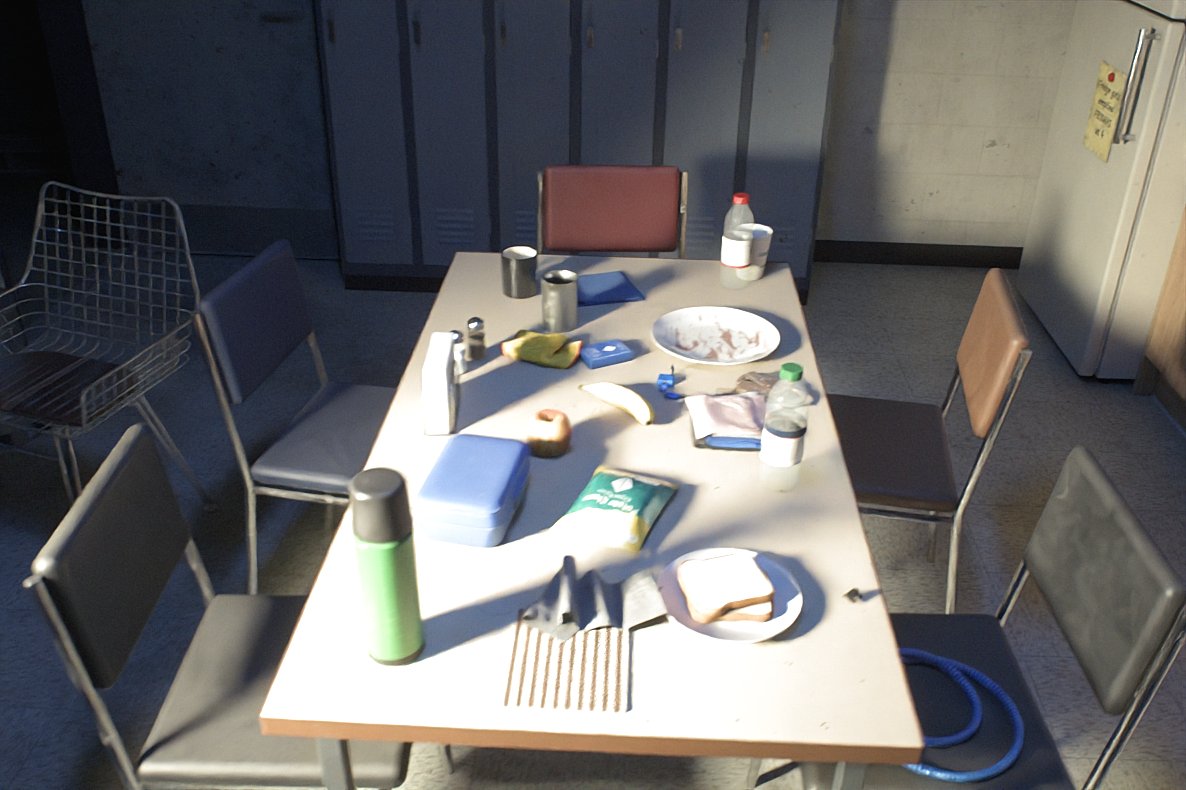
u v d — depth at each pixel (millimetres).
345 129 3878
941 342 3888
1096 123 3504
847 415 2480
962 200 4374
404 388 2005
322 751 1395
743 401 1925
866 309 4125
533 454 1815
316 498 2252
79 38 4105
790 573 1549
